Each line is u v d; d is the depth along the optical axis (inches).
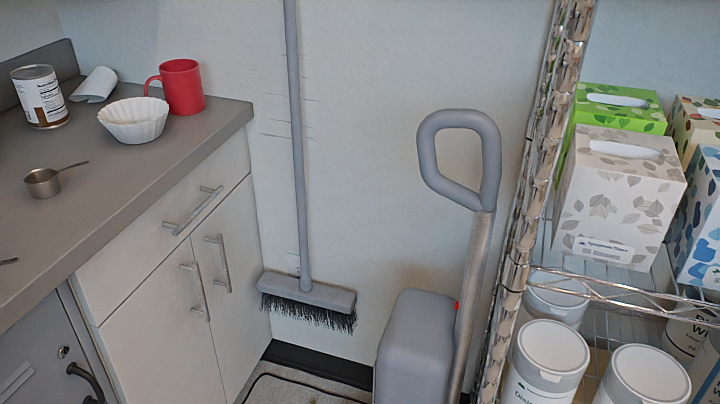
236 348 55.06
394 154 44.65
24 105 40.31
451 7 36.62
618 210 23.10
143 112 41.90
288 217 52.71
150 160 37.63
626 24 33.70
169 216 39.33
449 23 37.26
